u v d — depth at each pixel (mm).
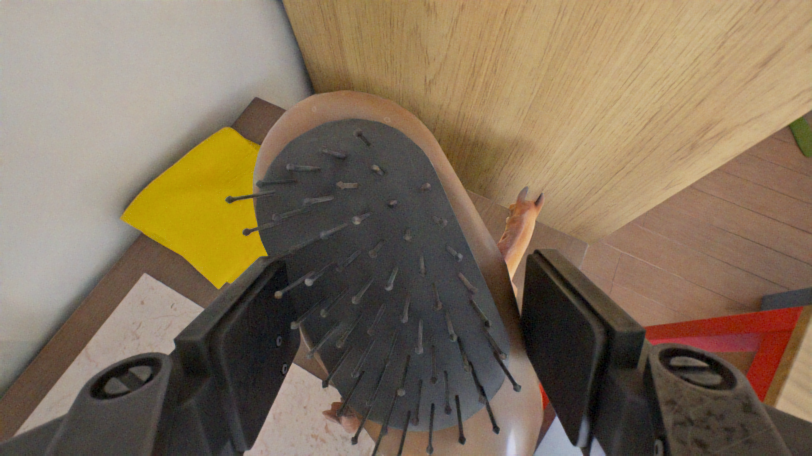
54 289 352
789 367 386
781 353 408
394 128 85
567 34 299
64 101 291
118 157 351
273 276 85
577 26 290
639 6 256
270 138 94
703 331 547
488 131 456
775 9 222
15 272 314
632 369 59
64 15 267
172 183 379
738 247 1378
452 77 405
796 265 1346
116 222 380
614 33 280
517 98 386
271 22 453
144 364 59
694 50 264
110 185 357
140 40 323
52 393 332
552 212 548
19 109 267
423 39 378
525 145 445
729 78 269
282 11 462
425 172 85
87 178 334
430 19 352
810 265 1345
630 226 1420
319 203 88
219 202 387
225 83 430
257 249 377
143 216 358
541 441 939
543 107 379
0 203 282
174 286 370
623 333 57
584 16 280
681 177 371
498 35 331
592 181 443
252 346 73
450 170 91
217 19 383
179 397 56
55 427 52
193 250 376
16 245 305
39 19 256
